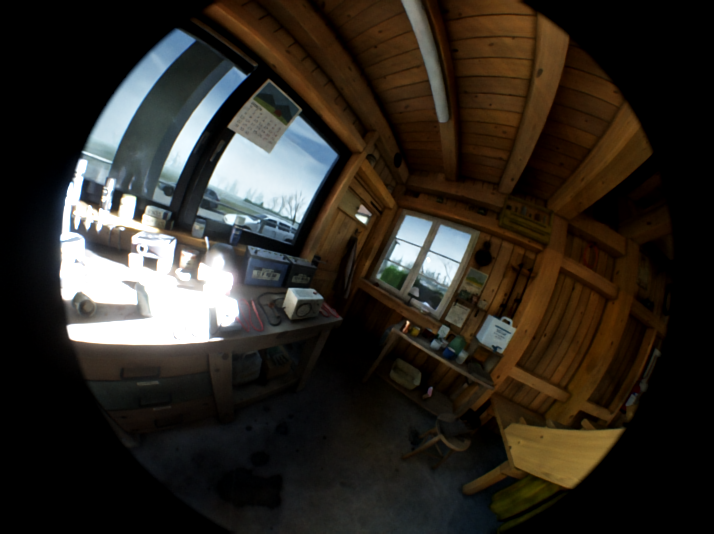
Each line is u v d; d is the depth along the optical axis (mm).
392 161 1465
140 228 225
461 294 1294
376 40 393
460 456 534
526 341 821
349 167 1121
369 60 580
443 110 677
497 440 641
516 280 1014
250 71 277
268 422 515
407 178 1841
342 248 1670
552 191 820
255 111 451
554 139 437
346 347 1735
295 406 722
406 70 599
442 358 934
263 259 674
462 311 1355
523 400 735
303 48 348
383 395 1157
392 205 1848
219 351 294
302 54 378
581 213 635
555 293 845
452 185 1508
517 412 628
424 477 382
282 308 605
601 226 478
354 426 739
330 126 847
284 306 629
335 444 554
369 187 1526
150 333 133
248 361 580
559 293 817
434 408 893
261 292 663
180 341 193
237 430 362
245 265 648
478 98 579
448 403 978
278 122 580
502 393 892
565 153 443
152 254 245
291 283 885
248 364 567
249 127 483
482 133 860
